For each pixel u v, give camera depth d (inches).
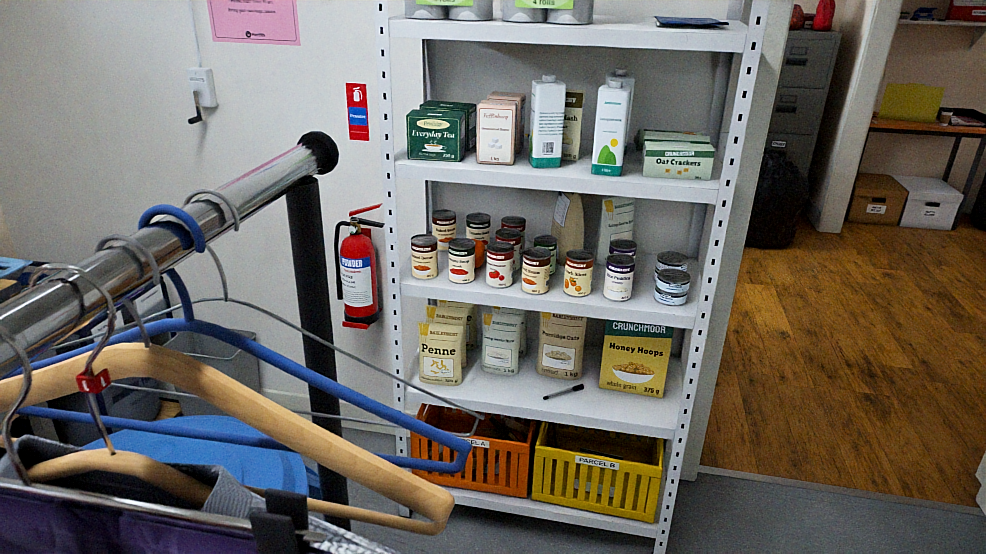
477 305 90.58
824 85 171.61
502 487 83.40
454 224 79.84
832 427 106.56
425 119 65.90
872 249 173.29
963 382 118.81
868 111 168.82
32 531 14.60
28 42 87.72
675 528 87.00
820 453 100.86
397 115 81.43
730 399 112.82
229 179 90.25
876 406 111.85
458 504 90.07
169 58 84.51
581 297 70.20
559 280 73.81
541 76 75.89
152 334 19.32
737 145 58.85
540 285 70.03
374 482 16.99
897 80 189.13
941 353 127.52
